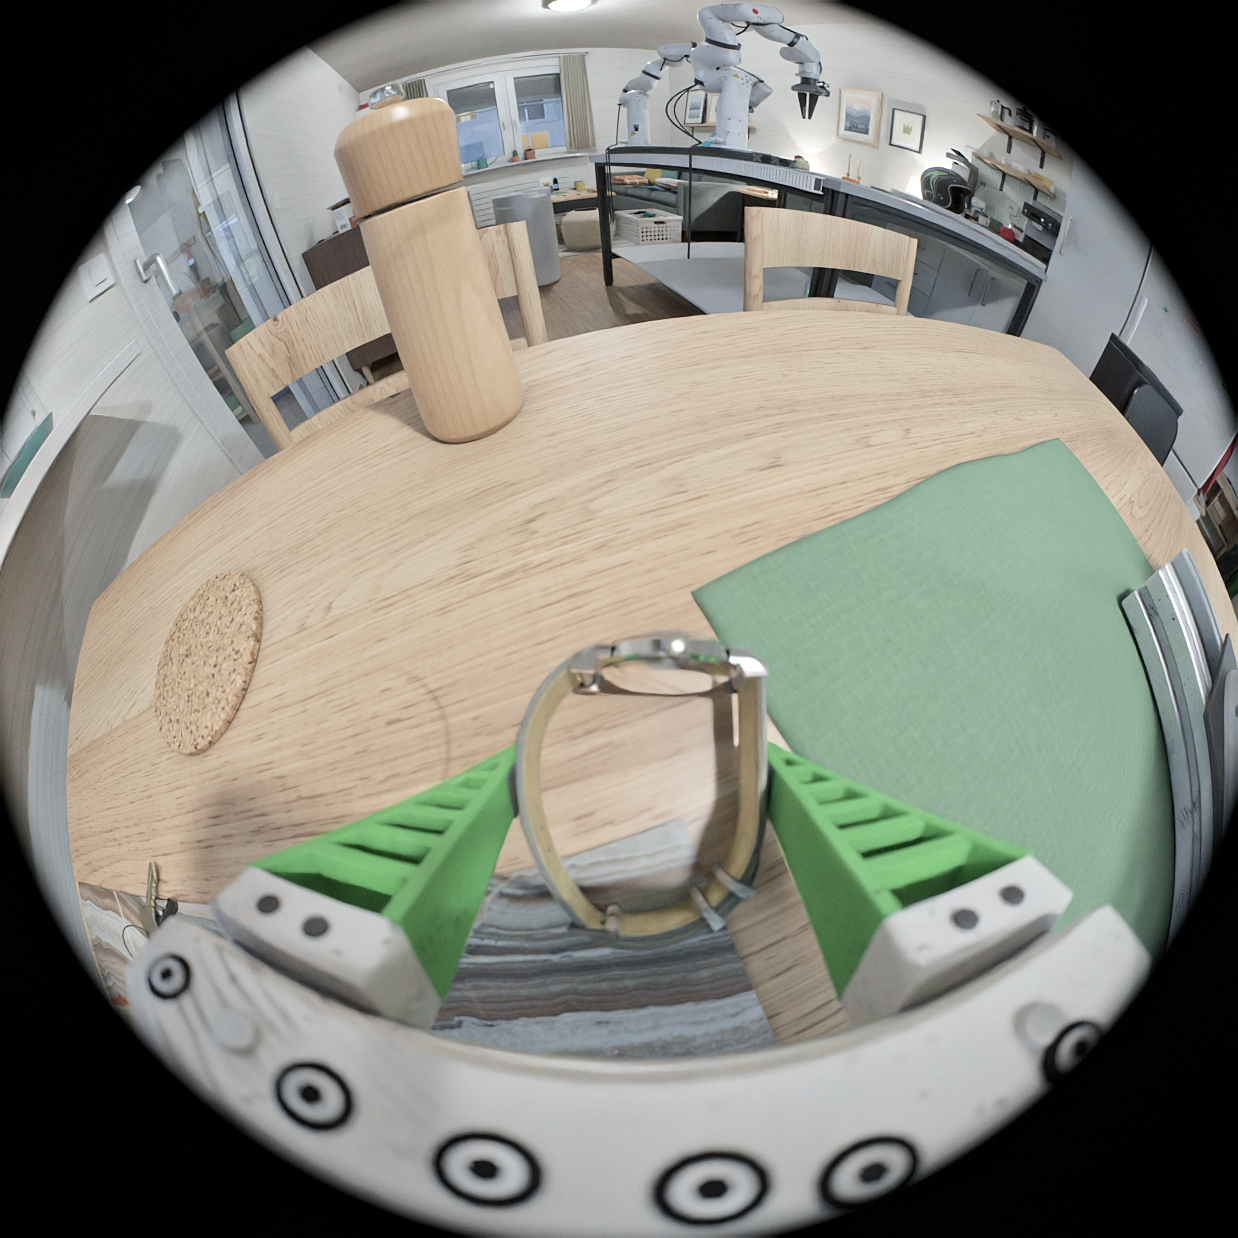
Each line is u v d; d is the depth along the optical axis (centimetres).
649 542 15.3
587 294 194.1
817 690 12.3
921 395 20.5
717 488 16.5
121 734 11.7
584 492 16.7
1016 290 82.1
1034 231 59.2
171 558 17.8
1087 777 9.0
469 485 17.4
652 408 19.3
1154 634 9.5
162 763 11.2
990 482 16.6
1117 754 8.9
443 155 7.7
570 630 13.8
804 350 22.5
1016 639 12.4
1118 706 10.0
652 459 17.5
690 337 23.2
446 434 18.2
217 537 17.9
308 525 17.3
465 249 11.5
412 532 16.3
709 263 163.0
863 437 18.1
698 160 72.3
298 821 10.7
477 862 6.8
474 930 9.2
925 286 127.7
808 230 39.5
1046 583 13.5
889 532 15.1
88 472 20.9
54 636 14.7
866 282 174.6
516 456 18.1
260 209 53.5
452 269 11.7
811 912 5.8
